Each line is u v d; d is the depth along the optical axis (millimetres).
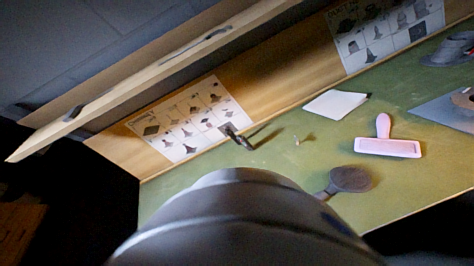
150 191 639
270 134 585
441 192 313
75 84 476
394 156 384
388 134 415
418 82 487
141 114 576
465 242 726
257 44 569
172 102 572
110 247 1481
